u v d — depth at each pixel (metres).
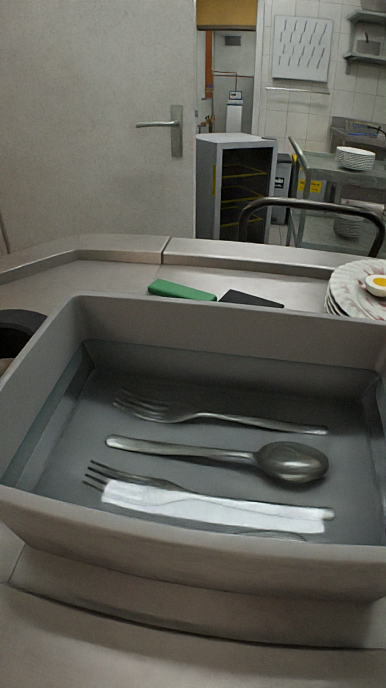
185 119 1.092
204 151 2.082
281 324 0.293
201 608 0.218
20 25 0.945
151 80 1.026
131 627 0.191
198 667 0.172
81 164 1.259
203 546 0.147
